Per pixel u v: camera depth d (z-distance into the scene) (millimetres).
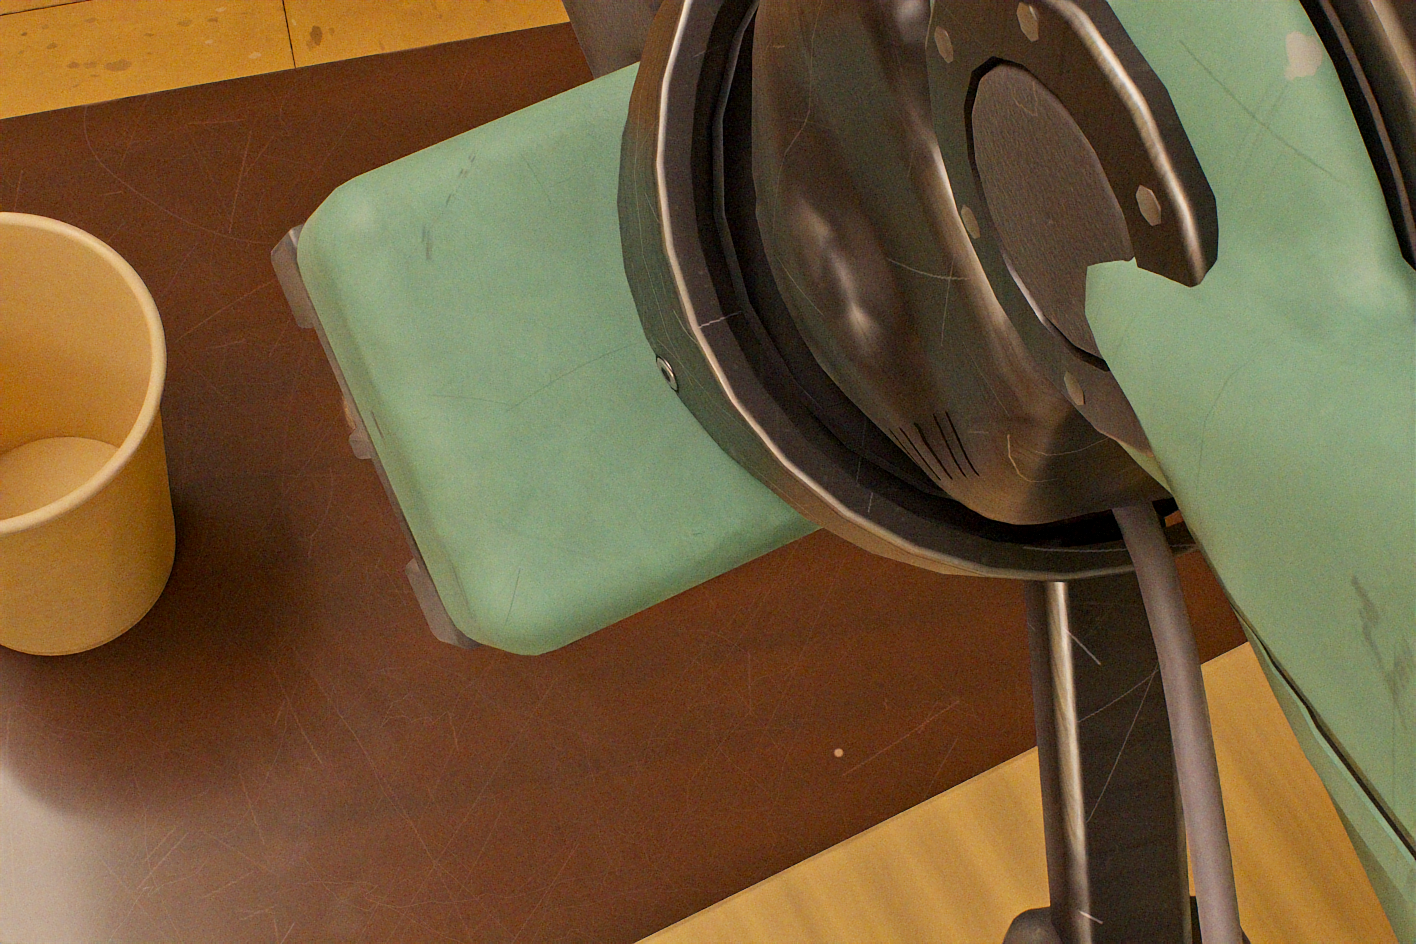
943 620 646
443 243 240
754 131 207
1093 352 152
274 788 621
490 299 241
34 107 1609
